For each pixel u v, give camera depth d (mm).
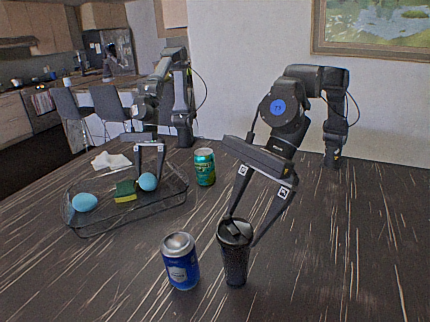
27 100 3946
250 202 745
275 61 1696
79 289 490
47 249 596
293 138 395
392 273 477
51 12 4260
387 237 570
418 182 770
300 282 489
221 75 1910
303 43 1561
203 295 478
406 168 858
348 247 558
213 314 440
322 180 826
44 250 593
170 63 876
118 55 5603
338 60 1522
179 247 453
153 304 462
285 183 402
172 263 437
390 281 460
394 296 429
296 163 941
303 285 482
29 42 3902
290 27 1543
